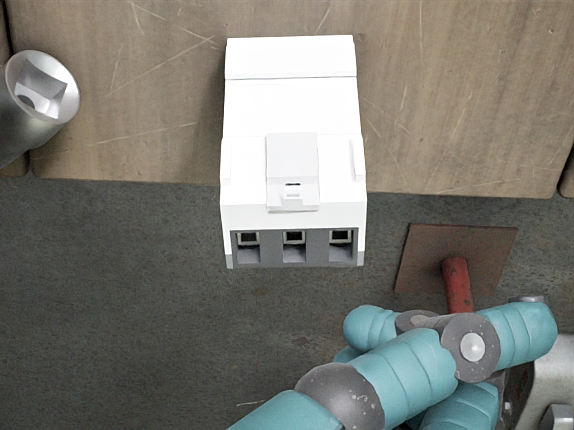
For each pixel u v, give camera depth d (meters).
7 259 1.722
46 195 1.602
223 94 0.385
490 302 1.815
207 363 1.961
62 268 1.740
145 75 0.378
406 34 0.364
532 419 1.188
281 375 1.993
